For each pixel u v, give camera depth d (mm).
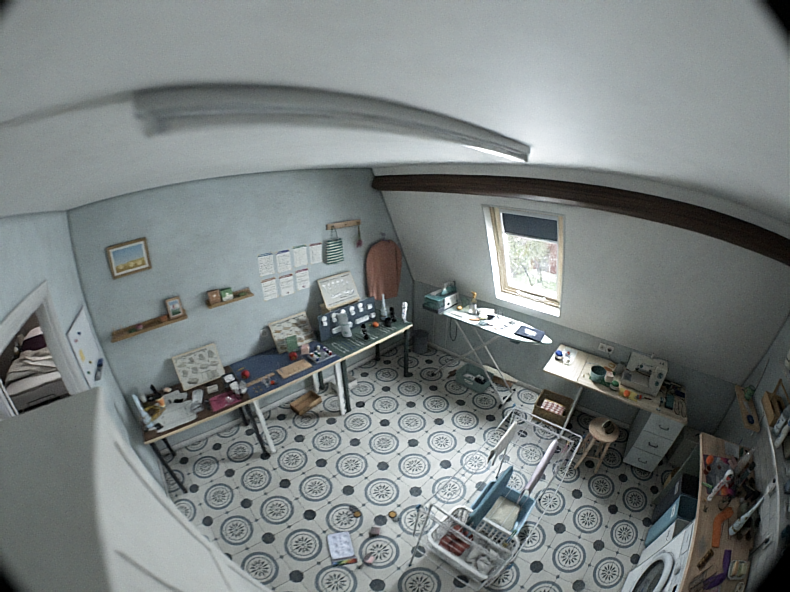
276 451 2509
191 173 1443
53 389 2013
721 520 439
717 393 1458
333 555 1544
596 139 632
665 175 937
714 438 995
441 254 3479
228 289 2412
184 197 2008
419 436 2731
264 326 2837
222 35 181
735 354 1233
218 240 2318
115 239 1664
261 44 220
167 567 315
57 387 2066
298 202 2774
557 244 2427
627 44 147
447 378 3609
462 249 3175
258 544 1556
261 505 1912
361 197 3289
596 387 2091
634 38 131
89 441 330
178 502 1736
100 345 1686
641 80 207
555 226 2334
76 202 1093
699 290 1396
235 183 2289
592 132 563
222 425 2674
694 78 133
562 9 136
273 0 146
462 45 248
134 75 187
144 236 1842
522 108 484
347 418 2996
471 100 475
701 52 86
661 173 917
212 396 2155
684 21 66
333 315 3076
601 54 189
